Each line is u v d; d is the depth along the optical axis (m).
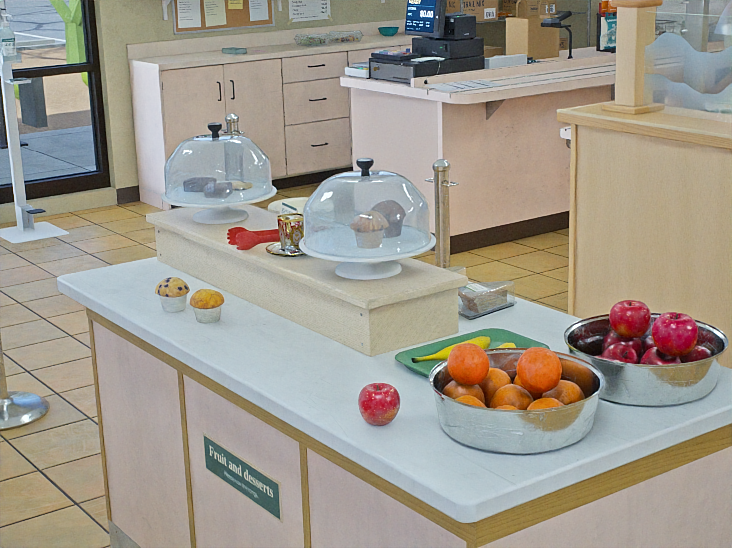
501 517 1.884
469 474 1.871
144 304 2.752
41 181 7.623
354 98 6.878
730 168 3.766
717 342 2.208
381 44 8.253
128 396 2.907
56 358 5.102
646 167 4.043
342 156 8.275
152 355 2.736
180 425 2.692
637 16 4.074
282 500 2.365
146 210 7.665
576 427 1.939
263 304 2.691
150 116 7.573
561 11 9.478
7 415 4.431
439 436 2.010
